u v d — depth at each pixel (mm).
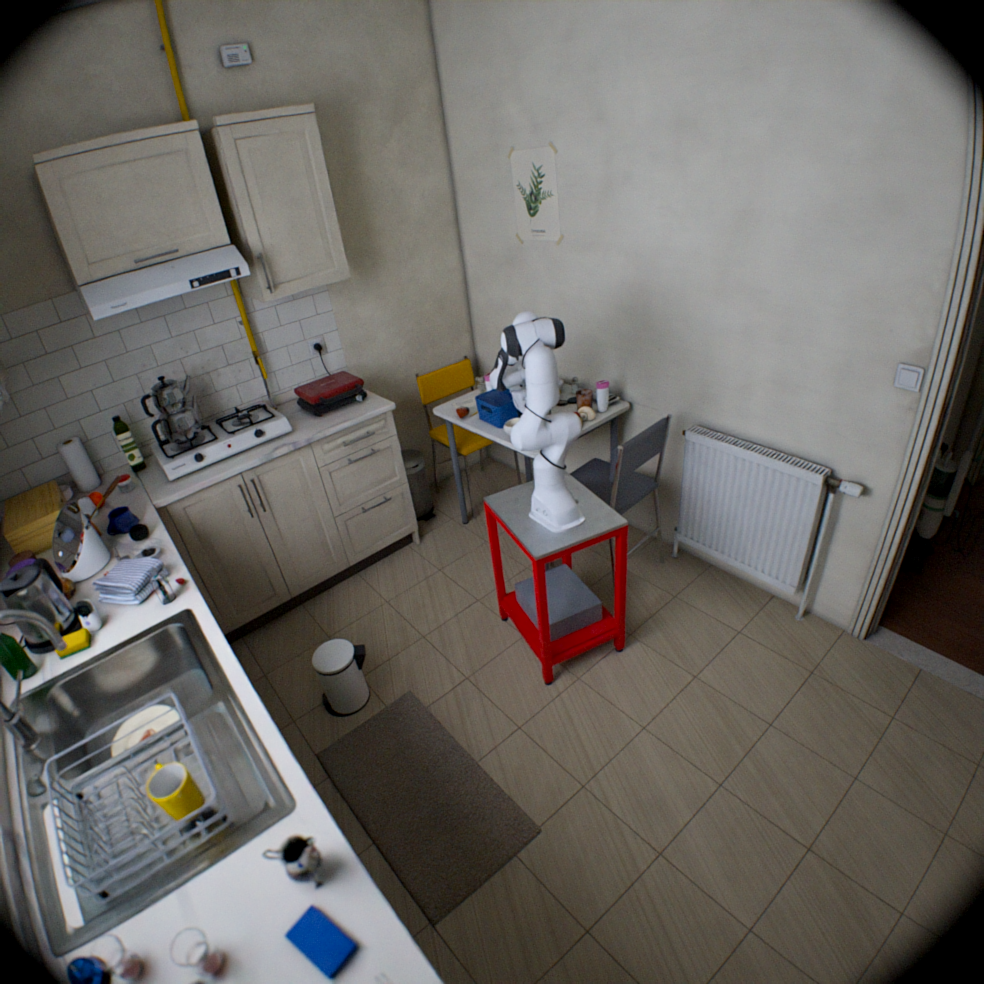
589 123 2226
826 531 2190
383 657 2521
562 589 2390
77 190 1774
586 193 2401
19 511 1967
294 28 2252
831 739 1897
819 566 2280
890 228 1566
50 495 2044
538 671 2350
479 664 2421
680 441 2595
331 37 2362
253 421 2507
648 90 1965
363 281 2928
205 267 2054
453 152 2927
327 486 2661
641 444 2300
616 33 1945
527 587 2427
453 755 2061
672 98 1911
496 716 2190
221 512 2375
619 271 2452
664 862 1647
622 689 2221
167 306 2382
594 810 1825
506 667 2389
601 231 2431
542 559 1929
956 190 1373
